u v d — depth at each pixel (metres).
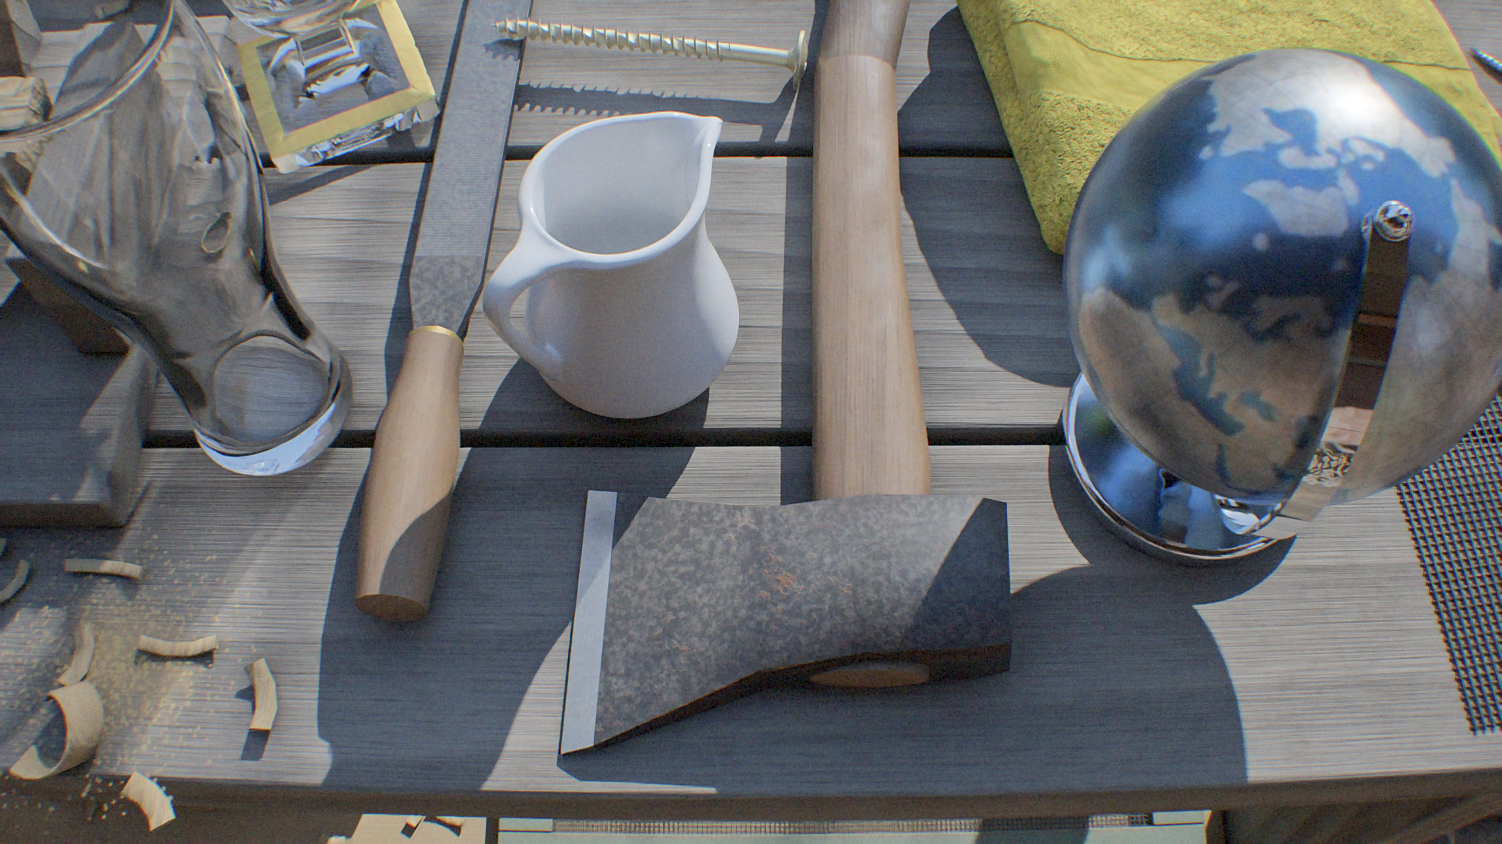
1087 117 0.433
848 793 0.373
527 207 0.362
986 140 0.480
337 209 0.470
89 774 0.377
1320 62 0.300
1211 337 0.292
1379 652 0.388
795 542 0.385
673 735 0.382
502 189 0.472
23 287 0.435
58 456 0.405
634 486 0.418
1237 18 0.465
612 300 0.373
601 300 0.373
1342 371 0.275
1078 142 0.431
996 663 0.373
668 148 0.383
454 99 0.479
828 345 0.418
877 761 0.377
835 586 0.374
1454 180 0.280
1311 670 0.386
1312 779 0.372
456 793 0.375
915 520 0.378
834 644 0.367
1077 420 0.416
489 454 0.424
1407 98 0.290
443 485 0.399
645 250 0.355
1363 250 0.276
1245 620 0.394
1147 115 0.319
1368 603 0.396
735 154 0.484
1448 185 0.279
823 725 0.382
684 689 0.375
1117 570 0.403
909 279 0.452
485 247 0.446
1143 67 0.450
